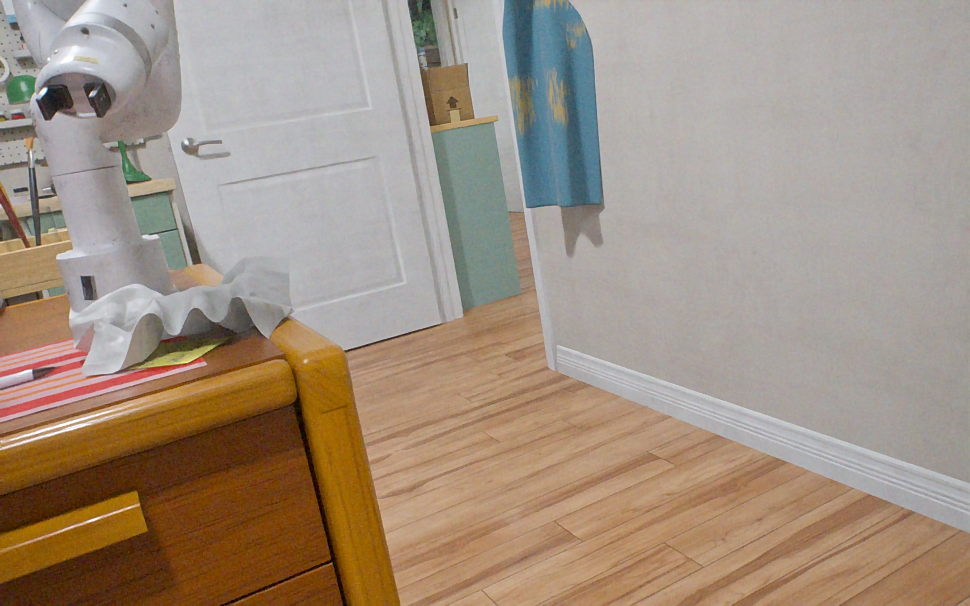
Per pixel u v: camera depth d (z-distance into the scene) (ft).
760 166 5.516
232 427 2.061
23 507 1.856
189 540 2.051
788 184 5.342
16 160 9.223
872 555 4.711
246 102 9.924
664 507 5.630
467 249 12.175
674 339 6.879
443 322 11.761
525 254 16.051
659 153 6.415
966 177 4.268
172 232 8.382
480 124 11.967
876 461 5.270
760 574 4.710
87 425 1.823
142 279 3.184
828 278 5.253
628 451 6.590
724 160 5.803
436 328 11.502
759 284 5.819
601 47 6.714
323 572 2.245
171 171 10.105
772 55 5.180
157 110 3.225
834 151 4.955
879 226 4.814
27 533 1.811
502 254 12.482
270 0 9.862
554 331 8.726
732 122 5.638
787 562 4.780
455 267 12.122
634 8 6.226
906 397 4.962
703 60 5.727
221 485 2.070
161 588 2.035
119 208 3.176
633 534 5.355
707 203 6.077
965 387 4.593
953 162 4.309
